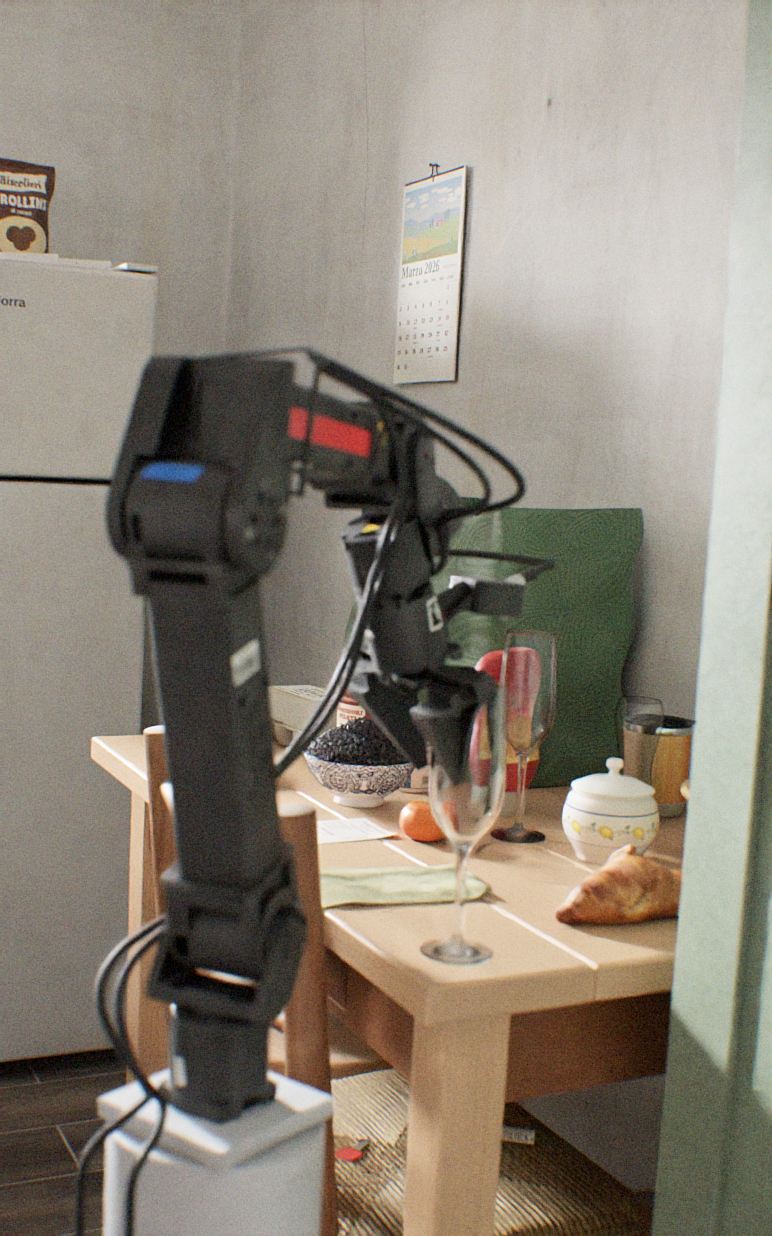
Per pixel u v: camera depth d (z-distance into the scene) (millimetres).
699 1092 1061
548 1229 1315
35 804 2515
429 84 2338
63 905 2559
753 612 1012
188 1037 847
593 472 1924
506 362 2125
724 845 1039
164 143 3092
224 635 788
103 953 2603
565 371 1987
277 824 865
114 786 2576
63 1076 2597
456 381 2260
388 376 2476
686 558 1744
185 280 3147
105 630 2535
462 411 2245
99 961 2601
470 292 2221
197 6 3086
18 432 2428
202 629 790
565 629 1752
